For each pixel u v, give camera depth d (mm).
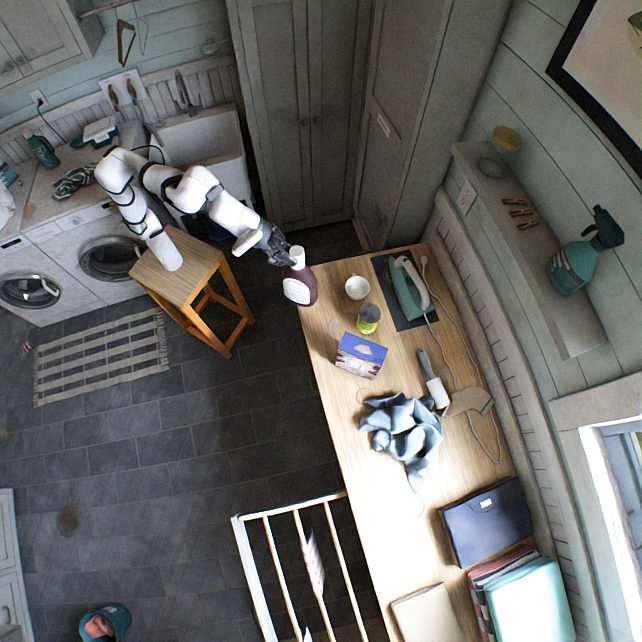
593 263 532
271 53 1154
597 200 540
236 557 1674
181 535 1704
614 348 583
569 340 596
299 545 1715
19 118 1351
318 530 1750
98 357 2075
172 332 2166
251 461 1887
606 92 418
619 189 482
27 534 1599
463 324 1232
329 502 1812
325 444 1936
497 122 752
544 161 647
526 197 732
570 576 778
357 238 2463
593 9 365
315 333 1207
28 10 780
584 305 627
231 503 1791
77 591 1503
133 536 1676
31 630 1308
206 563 1650
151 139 1692
